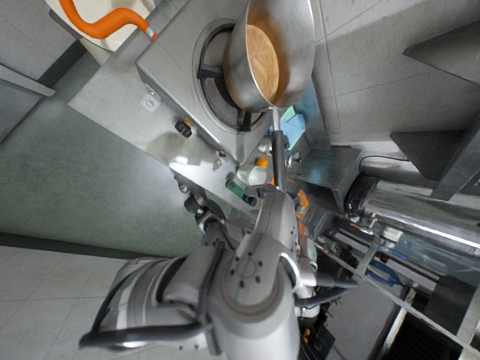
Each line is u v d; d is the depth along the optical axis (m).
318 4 0.308
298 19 0.196
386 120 0.422
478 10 0.214
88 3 0.382
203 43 0.231
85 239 0.958
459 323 0.675
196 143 0.377
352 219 0.662
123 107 0.274
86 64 0.736
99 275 0.855
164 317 0.081
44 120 0.714
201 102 0.257
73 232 0.911
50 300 0.641
